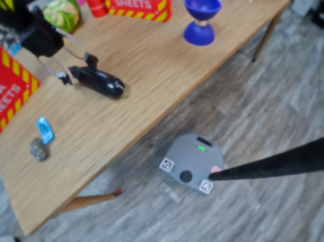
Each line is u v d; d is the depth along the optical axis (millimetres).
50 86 453
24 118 422
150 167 1069
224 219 880
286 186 885
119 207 988
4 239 775
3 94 364
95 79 363
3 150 391
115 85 354
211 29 413
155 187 1015
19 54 574
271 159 279
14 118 430
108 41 493
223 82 1245
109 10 538
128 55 453
